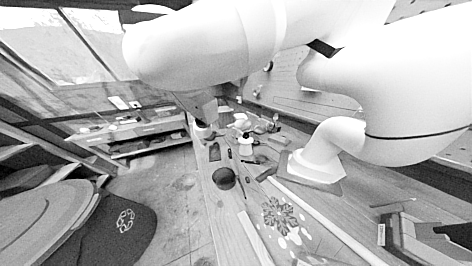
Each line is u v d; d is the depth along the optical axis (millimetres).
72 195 483
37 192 512
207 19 77
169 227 842
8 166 874
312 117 463
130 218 656
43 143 861
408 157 141
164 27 81
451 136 109
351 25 114
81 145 1033
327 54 122
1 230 373
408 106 90
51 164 1142
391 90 87
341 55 111
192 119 991
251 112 1003
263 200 329
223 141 640
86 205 459
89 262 459
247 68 116
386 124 110
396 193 319
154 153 1722
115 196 695
